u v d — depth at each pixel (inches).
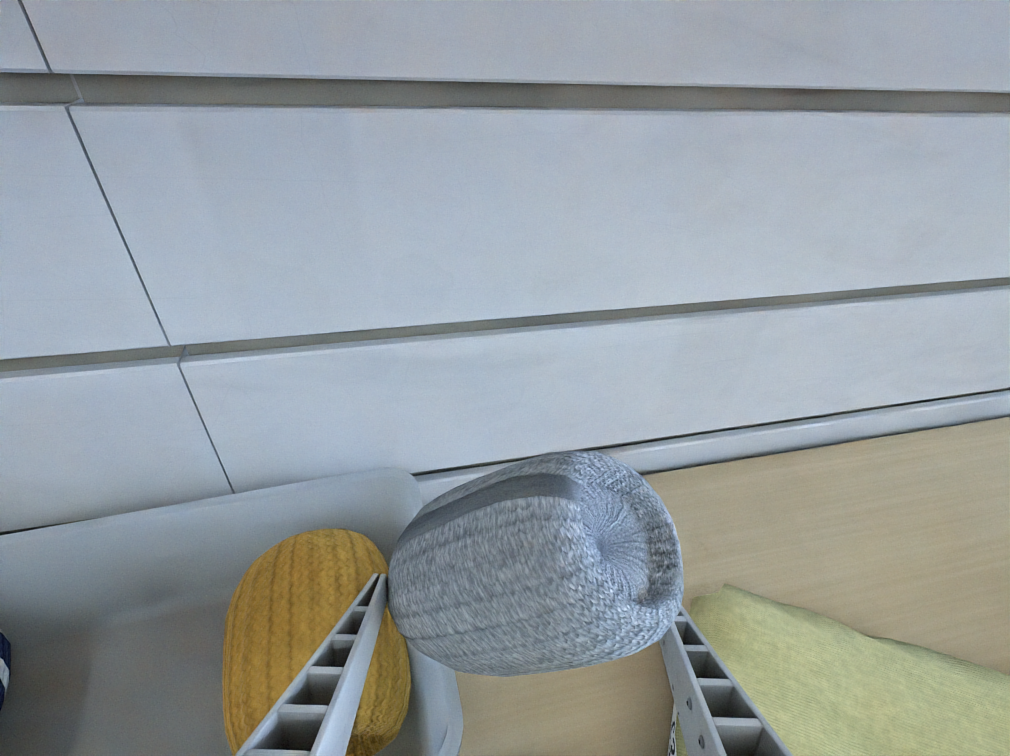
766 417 13.55
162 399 9.02
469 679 9.28
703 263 9.99
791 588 11.04
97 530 8.66
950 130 9.46
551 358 10.55
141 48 6.10
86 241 7.22
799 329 11.78
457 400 10.65
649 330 10.72
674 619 5.46
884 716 8.41
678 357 11.41
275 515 9.59
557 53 7.17
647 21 7.19
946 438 15.07
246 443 10.04
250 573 8.48
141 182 6.94
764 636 9.12
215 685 8.98
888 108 9.42
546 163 8.08
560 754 8.47
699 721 4.73
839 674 8.80
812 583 11.16
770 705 8.35
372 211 7.90
